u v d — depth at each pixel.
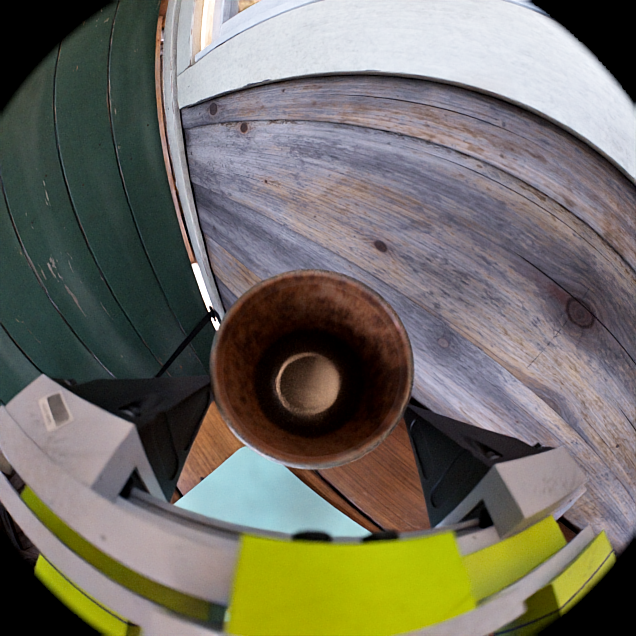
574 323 0.129
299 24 0.112
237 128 0.318
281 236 0.396
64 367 0.413
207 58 0.210
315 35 0.117
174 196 1.343
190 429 0.078
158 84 0.735
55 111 0.131
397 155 0.186
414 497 0.243
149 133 0.429
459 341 0.245
